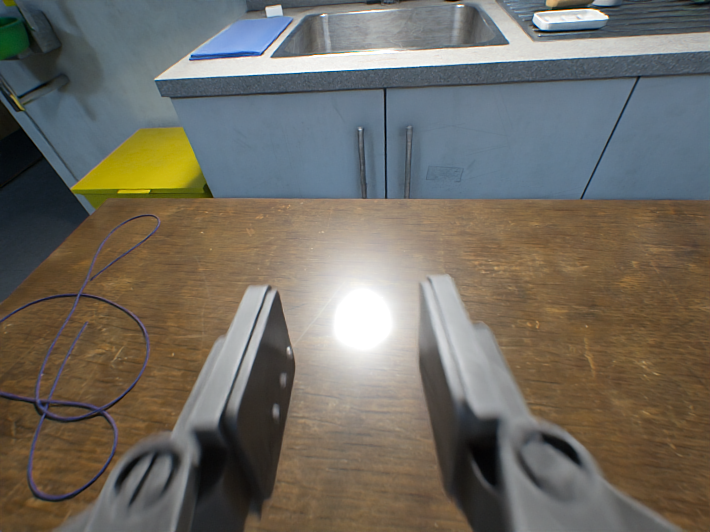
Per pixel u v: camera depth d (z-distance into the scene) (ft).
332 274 1.672
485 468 0.176
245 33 2.667
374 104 2.170
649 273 1.532
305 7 3.355
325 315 1.507
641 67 1.846
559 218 1.828
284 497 1.050
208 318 1.544
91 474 1.135
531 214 1.867
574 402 1.177
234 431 0.190
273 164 2.547
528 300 1.481
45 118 4.573
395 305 1.516
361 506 1.019
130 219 2.104
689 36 1.940
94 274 1.800
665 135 2.138
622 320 1.380
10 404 1.329
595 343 1.321
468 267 1.637
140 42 3.803
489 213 1.899
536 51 1.960
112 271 1.805
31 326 1.589
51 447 1.205
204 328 1.508
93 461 1.163
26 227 6.288
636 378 1.217
